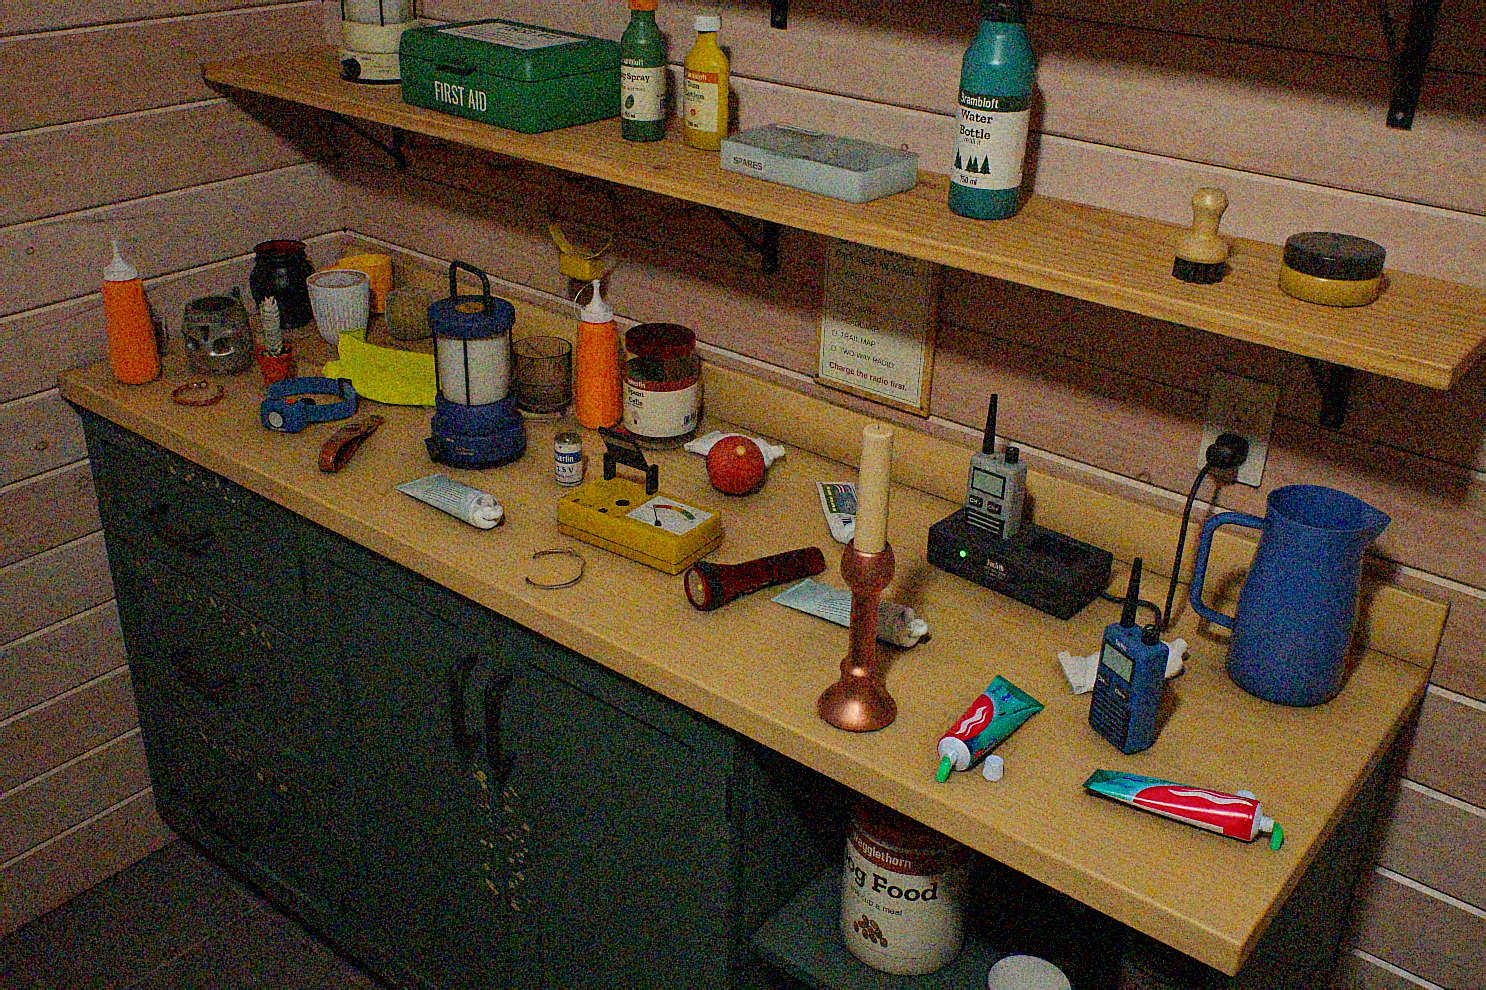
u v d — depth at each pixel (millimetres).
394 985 2088
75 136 1984
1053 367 1651
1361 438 1468
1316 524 1427
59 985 2202
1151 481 1623
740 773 1475
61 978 2214
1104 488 1663
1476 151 1307
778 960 1558
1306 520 1428
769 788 1512
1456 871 1555
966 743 1291
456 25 1887
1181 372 1556
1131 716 1314
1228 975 1191
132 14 1996
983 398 1724
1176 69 1449
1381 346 1192
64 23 1927
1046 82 1539
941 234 1436
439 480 1766
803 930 1588
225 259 2236
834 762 1337
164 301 2166
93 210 2039
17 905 2282
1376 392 1435
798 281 1839
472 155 2100
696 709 1433
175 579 2081
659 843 1589
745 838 1516
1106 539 1662
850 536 1653
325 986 2217
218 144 2158
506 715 1676
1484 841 1524
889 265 1728
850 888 1530
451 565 1611
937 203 1536
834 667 1450
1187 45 1434
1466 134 1307
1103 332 1597
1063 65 1521
